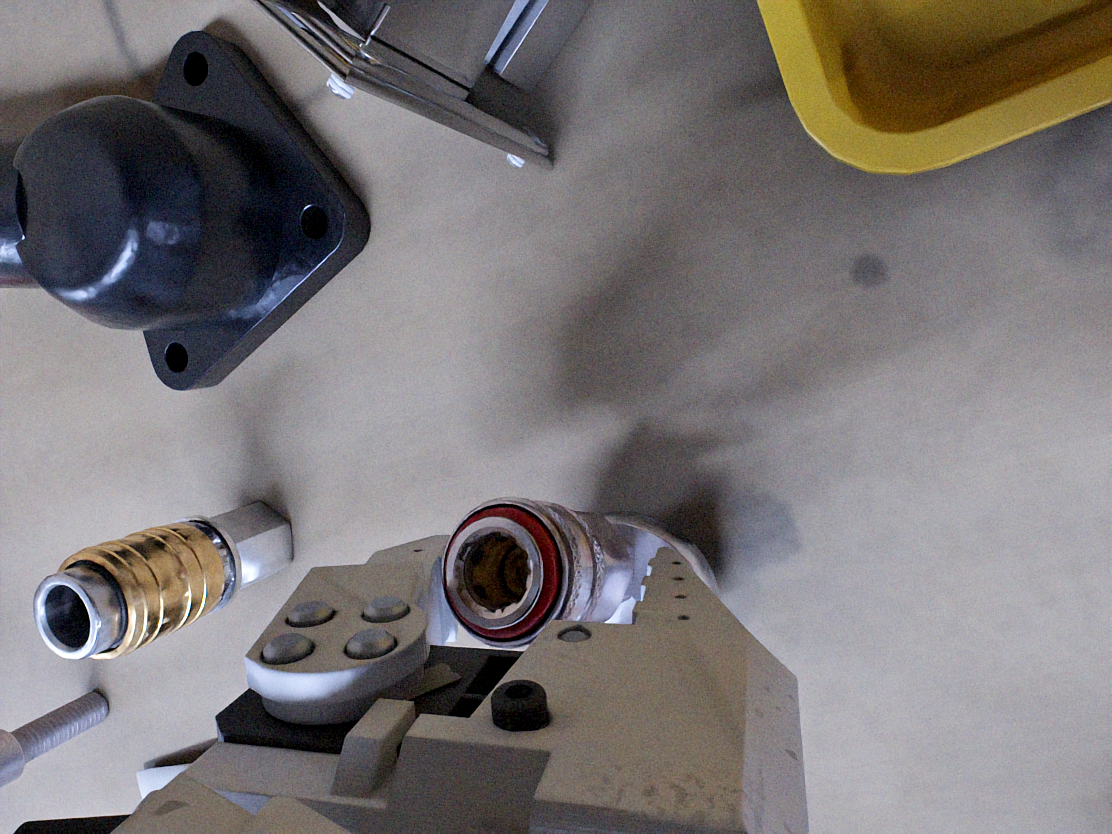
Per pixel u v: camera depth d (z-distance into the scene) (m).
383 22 0.149
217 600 0.223
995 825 0.192
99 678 0.294
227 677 0.272
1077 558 0.178
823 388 0.192
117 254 0.193
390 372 0.234
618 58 0.199
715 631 0.104
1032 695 0.185
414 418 0.233
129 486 0.276
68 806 0.309
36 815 0.317
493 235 0.217
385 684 0.094
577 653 0.100
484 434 0.226
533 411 0.219
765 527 0.202
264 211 0.219
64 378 0.280
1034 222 0.173
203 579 0.216
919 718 0.195
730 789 0.073
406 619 0.104
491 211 0.216
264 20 0.233
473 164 0.216
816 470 0.195
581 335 0.212
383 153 0.225
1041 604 0.182
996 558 0.184
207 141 0.207
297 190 0.222
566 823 0.071
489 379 0.223
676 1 0.192
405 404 0.233
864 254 0.185
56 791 0.311
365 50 0.130
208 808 0.054
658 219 0.201
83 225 0.194
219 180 0.205
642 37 0.196
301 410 0.246
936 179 0.178
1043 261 0.173
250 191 0.214
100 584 0.194
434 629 0.144
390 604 0.106
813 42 0.156
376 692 0.094
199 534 0.222
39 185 0.197
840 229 0.186
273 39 0.232
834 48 0.169
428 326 0.227
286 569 0.257
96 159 0.190
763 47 0.187
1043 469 0.178
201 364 0.242
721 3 0.189
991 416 0.181
